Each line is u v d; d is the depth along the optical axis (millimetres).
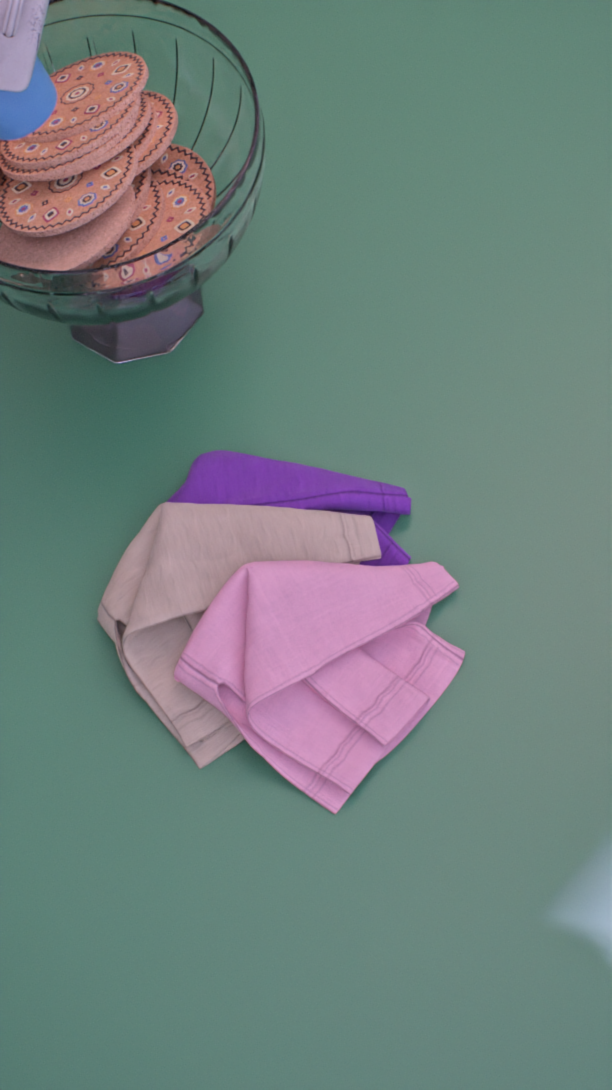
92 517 1870
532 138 1990
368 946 1695
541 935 1687
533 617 1796
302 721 1760
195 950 1706
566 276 1927
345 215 1974
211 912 1718
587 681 1769
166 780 1766
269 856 1732
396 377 1900
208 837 1743
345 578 1773
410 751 1758
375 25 2058
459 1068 1651
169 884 1730
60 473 1891
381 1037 1665
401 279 1941
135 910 1724
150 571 1789
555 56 2025
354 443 1877
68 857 1747
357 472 1866
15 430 1912
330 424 1887
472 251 1946
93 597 1839
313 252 1961
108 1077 1671
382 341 1916
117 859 1742
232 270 1960
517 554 1821
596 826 1719
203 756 1768
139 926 1718
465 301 1926
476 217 1961
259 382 1910
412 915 1702
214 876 1730
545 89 2011
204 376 1918
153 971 1702
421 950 1690
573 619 1793
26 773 1779
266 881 1724
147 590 1785
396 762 1755
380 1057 1659
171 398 1912
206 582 1783
